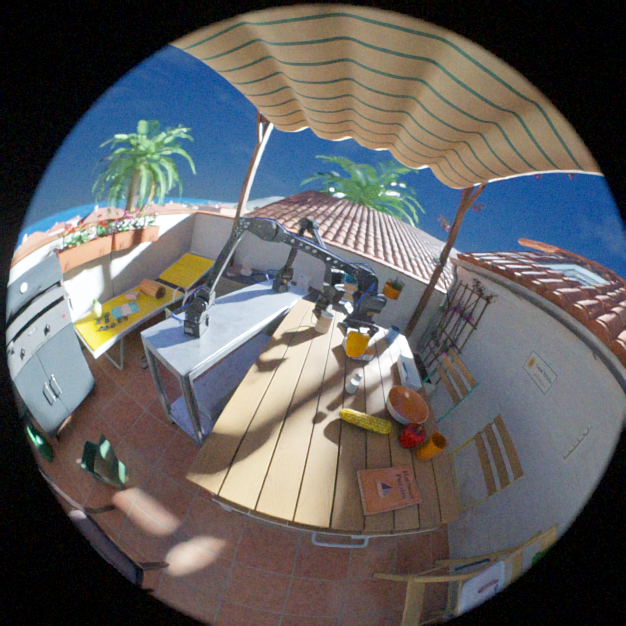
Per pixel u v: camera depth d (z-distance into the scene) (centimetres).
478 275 153.3
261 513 30.4
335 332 110.7
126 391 90.7
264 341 163.3
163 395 81.8
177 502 55.2
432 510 35.2
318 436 53.2
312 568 46.8
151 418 88.2
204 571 25.7
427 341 226.9
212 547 42.0
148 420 85.8
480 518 52.7
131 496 39.7
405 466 48.4
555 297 57.1
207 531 49.3
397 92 48.8
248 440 44.9
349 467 46.4
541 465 37.0
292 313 113.8
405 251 439.8
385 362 100.0
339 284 95.9
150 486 53.2
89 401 62.2
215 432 42.9
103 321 92.0
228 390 109.7
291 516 30.6
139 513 34.6
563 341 51.3
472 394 124.2
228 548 45.4
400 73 31.6
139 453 64.8
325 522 31.0
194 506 58.6
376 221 571.9
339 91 63.1
